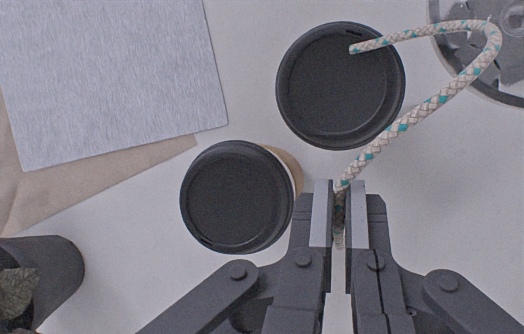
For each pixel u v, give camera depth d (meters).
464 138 0.297
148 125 0.357
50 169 0.389
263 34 0.326
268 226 0.227
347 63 0.209
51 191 0.392
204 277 0.361
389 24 0.301
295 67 0.217
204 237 0.237
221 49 0.336
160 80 0.350
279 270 0.130
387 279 0.118
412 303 0.117
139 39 0.351
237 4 0.328
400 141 0.308
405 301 0.117
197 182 0.238
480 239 0.301
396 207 0.314
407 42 0.300
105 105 0.366
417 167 0.307
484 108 0.291
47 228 0.398
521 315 0.299
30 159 0.392
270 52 0.326
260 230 0.231
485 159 0.295
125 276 0.382
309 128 0.217
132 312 0.384
